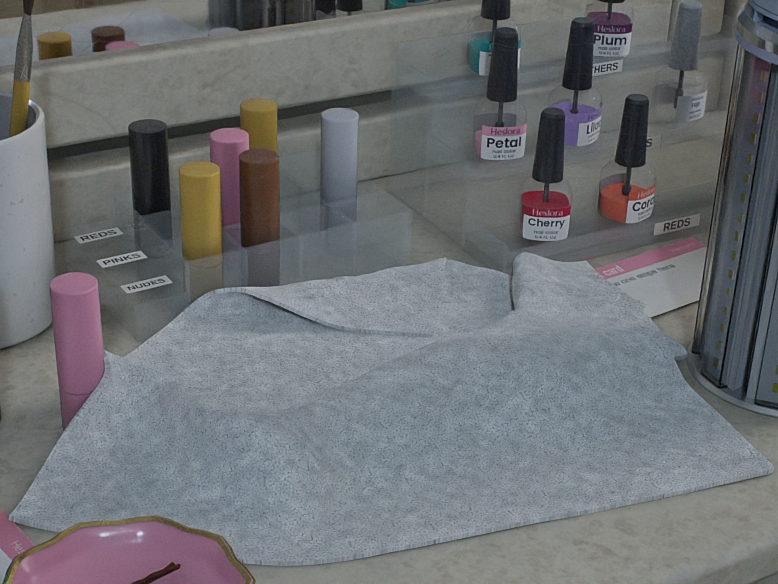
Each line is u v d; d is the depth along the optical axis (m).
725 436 0.648
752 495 0.614
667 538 0.587
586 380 0.663
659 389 0.679
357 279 0.752
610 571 0.567
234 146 0.738
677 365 0.692
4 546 0.569
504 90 0.794
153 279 0.724
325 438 0.619
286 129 0.848
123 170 0.799
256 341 0.708
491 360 0.663
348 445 0.622
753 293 0.658
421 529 0.582
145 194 0.760
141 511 0.588
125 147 0.818
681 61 0.849
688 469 0.625
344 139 0.771
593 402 0.656
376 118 0.868
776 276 0.644
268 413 0.654
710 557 0.577
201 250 0.717
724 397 0.678
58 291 0.603
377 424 0.631
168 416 0.626
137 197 0.763
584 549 0.579
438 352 0.669
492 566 0.568
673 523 0.595
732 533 0.591
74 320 0.607
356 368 0.690
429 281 0.758
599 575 0.565
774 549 0.590
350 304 0.735
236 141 0.737
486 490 0.608
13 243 0.676
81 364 0.618
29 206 0.676
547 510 0.596
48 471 0.606
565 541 0.583
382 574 0.562
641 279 0.781
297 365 0.690
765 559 0.590
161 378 0.643
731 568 0.581
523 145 0.809
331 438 0.621
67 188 0.787
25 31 0.666
